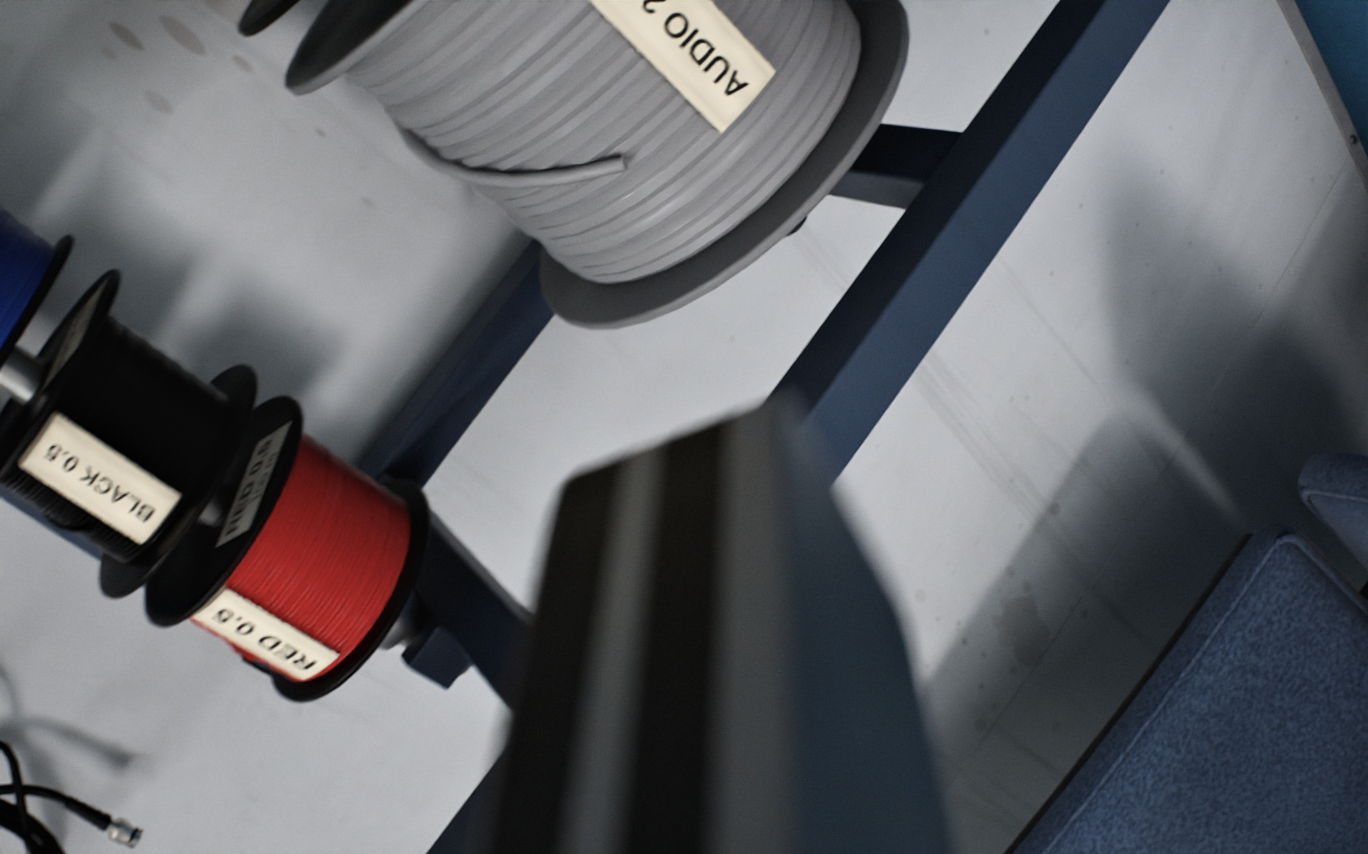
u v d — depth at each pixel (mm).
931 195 445
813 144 462
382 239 655
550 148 442
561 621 54
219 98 589
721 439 62
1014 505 969
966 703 1005
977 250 438
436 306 682
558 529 61
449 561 527
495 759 50
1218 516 1132
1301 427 1177
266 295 630
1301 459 1192
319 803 721
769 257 788
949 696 991
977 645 991
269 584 436
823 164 454
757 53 431
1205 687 803
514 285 647
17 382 402
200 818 680
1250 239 1051
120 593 417
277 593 438
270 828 707
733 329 788
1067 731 1094
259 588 435
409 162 652
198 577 435
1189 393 1056
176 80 575
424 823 764
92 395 393
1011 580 991
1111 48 449
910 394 880
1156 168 959
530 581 759
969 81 835
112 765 644
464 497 721
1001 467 949
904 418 883
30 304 371
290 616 445
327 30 468
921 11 799
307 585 444
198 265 606
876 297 431
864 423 431
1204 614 818
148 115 572
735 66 427
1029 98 439
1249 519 1165
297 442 442
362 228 648
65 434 386
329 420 666
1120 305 976
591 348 739
